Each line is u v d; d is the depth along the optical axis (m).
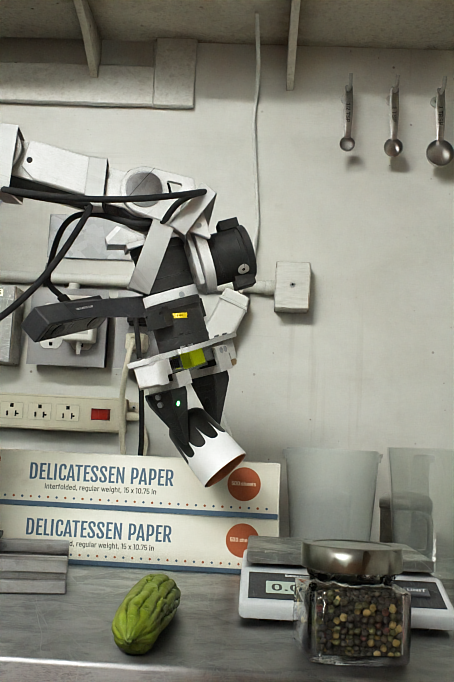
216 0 1.253
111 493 0.976
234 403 1.307
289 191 1.348
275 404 1.304
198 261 0.874
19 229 1.356
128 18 1.318
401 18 1.276
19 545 0.901
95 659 0.542
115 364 1.275
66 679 0.536
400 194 1.341
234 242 0.882
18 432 1.313
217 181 1.355
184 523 0.969
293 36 1.276
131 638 0.538
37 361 1.280
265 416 1.302
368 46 1.368
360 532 1.274
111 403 1.279
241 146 1.361
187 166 1.360
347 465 1.288
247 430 1.301
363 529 1.275
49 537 0.972
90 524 0.973
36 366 1.326
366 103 1.363
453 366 1.302
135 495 0.974
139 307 0.900
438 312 1.314
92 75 1.368
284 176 1.352
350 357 1.310
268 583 0.708
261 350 1.316
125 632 0.543
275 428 1.299
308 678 0.531
